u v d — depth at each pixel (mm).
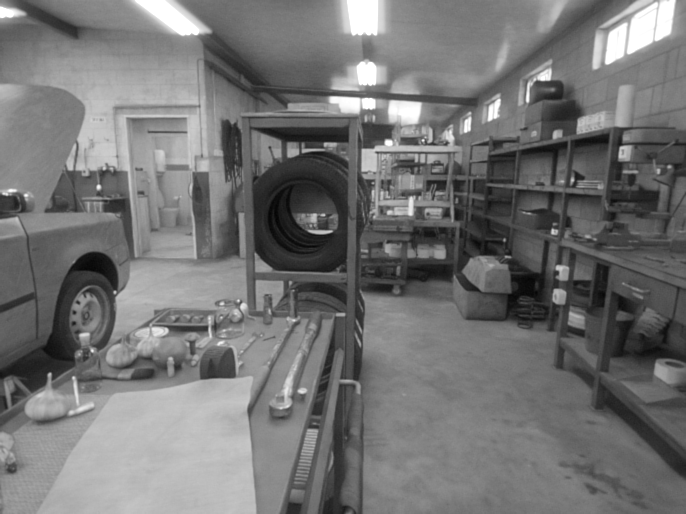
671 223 2494
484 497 1705
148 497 497
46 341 2383
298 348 885
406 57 5922
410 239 6064
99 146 6231
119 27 5755
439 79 7000
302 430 610
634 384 2170
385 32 4982
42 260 2265
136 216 6476
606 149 3538
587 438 2101
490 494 1721
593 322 2501
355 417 802
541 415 2302
